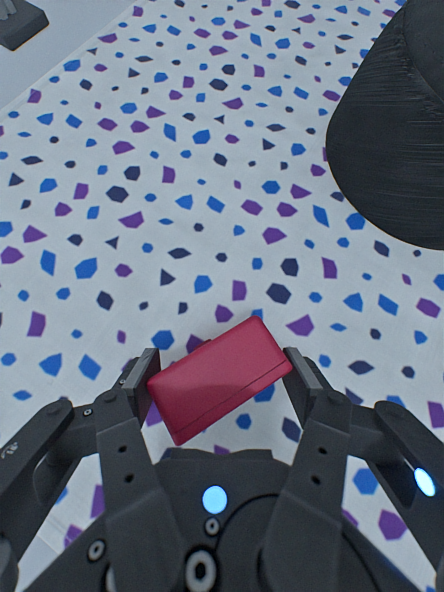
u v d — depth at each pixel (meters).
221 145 0.231
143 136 0.231
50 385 0.168
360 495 0.155
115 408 0.086
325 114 0.246
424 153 0.154
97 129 0.231
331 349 0.180
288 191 0.219
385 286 0.196
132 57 0.260
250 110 0.244
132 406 0.098
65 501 0.150
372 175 0.186
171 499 0.058
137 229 0.203
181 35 0.272
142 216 0.207
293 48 0.272
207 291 0.190
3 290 0.185
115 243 0.199
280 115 0.244
